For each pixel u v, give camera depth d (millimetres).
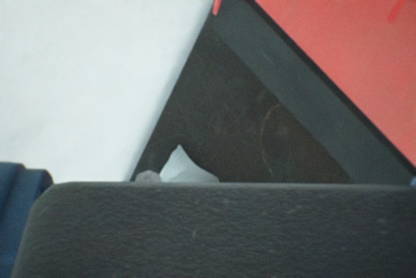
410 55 744
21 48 793
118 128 942
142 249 83
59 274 80
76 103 880
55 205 89
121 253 82
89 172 962
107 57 863
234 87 866
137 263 81
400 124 760
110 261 82
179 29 895
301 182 838
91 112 901
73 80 857
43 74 829
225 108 877
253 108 857
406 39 744
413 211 88
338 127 797
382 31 756
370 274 80
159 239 84
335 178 814
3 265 136
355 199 89
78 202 89
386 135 770
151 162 950
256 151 863
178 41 906
